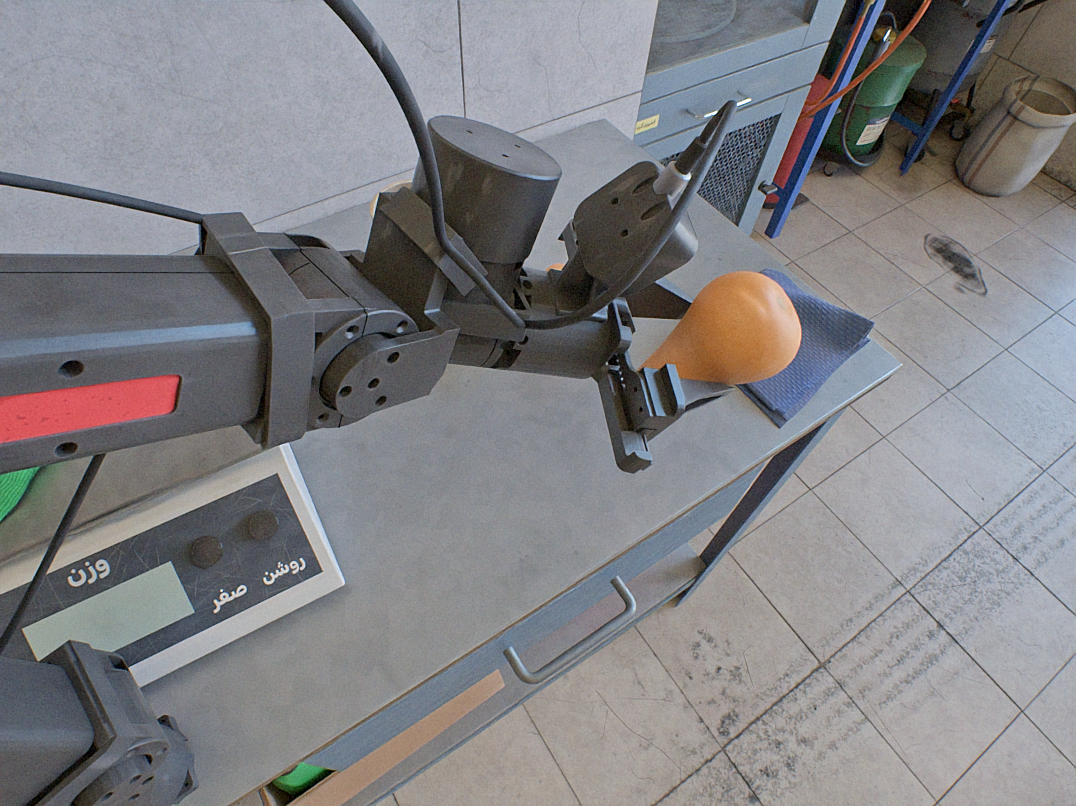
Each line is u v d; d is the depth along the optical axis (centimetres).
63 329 16.2
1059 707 121.7
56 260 18.4
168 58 52.7
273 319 20.3
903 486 149.8
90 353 16.6
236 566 43.8
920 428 159.7
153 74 52.9
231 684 43.8
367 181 73.0
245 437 44.3
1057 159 221.4
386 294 27.9
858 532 142.6
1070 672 125.6
